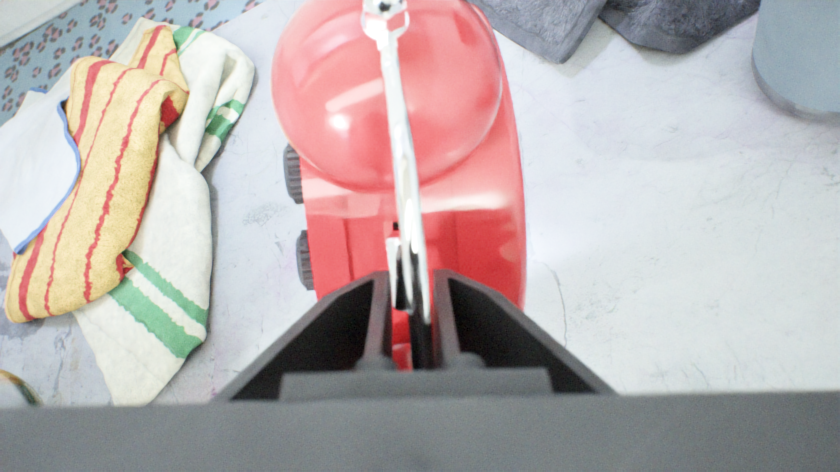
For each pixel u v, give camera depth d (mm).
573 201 348
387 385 51
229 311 419
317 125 109
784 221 302
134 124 439
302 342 97
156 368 413
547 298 336
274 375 93
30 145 515
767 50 290
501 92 121
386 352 95
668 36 340
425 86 106
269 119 464
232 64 482
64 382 458
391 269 118
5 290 520
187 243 428
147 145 442
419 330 87
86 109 473
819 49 258
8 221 491
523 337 96
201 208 438
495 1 411
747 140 322
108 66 471
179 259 427
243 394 88
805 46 262
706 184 322
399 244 115
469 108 111
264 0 513
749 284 299
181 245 429
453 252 133
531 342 95
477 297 104
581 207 345
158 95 442
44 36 631
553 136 366
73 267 437
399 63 100
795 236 298
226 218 448
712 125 331
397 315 139
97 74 470
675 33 339
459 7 114
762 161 315
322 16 110
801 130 313
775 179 310
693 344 300
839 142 304
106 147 444
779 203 306
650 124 345
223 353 409
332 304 101
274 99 117
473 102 111
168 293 425
